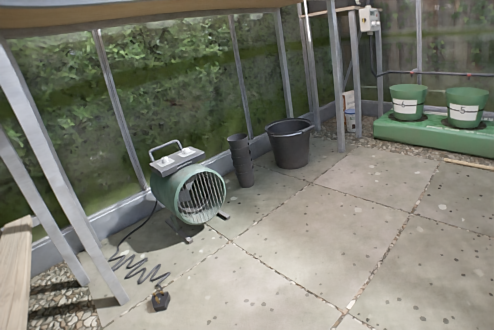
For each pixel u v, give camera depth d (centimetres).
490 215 74.8
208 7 99.0
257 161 142.9
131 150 98.0
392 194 96.6
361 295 59.5
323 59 222.0
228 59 153.0
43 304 66.5
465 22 145.1
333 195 102.8
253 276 70.7
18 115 43.4
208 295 65.9
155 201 108.3
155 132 125.4
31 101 67.3
